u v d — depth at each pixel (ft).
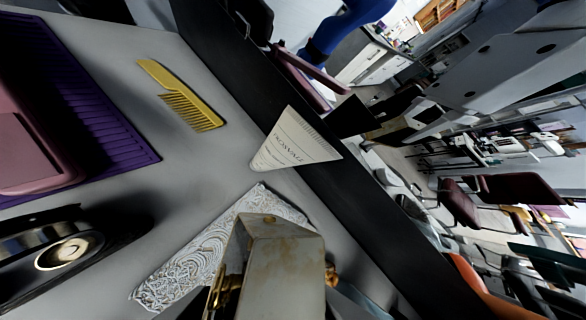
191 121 0.656
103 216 0.409
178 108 0.655
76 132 0.451
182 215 0.492
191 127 0.636
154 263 0.414
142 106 0.587
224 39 0.567
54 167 0.361
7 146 0.341
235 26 0.445
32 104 0.422
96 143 0.462
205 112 0.687
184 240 0.466
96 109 0.501
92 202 0.411
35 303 0.310
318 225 0.723
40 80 0.467
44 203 0.373
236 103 0.830
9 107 0.373
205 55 0.783
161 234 0.448
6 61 0.449
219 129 0.704
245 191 0.629
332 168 0.558
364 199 0.529
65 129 0.446
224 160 0.647
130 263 0.394
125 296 0.367
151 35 0.765
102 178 0.437
